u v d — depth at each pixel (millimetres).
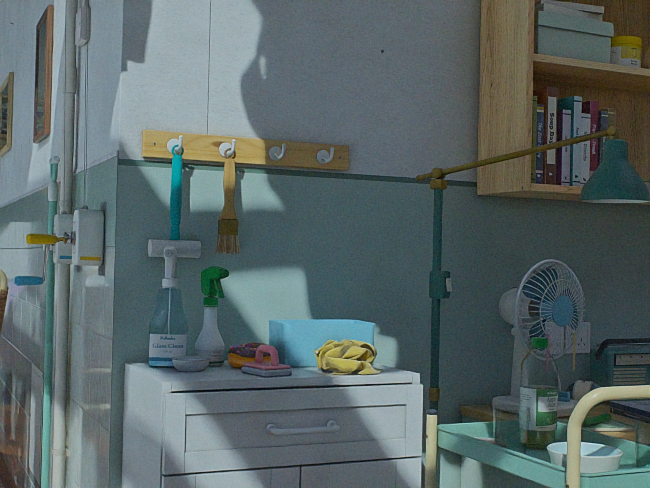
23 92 3805
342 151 2245
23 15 3886
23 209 3659
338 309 2254
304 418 1842
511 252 2459
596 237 2574
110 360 2040
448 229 2381
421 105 2350
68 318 2533
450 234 2383
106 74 2191
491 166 2354
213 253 2127
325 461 1854
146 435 1840
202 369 1912
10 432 3868
